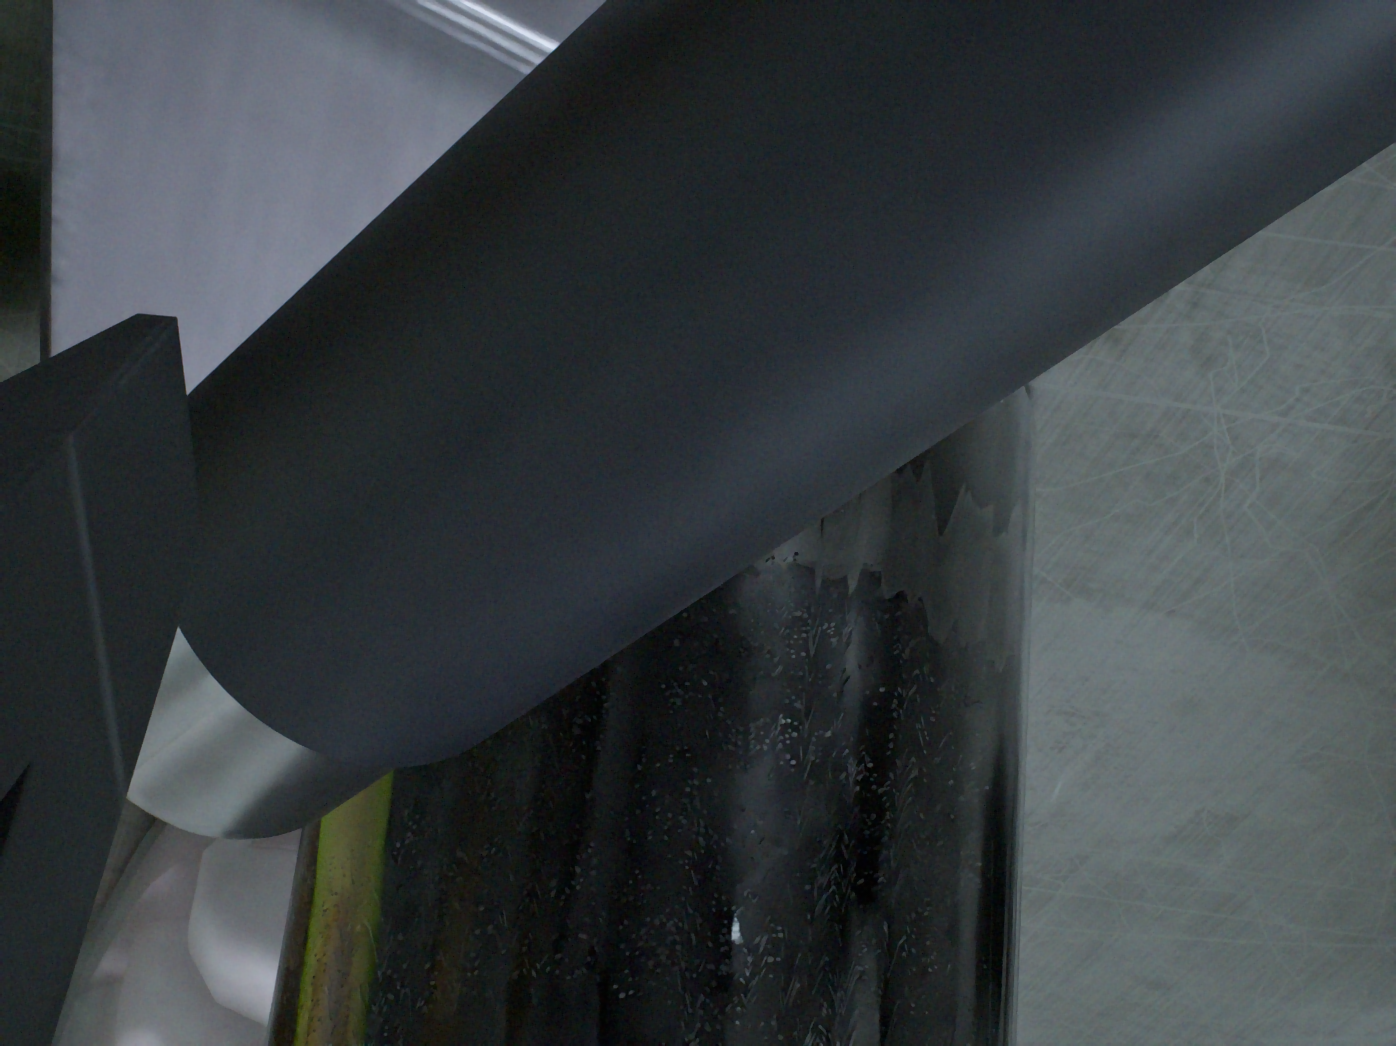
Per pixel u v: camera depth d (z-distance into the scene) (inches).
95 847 4.25
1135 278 5.50
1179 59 4.95
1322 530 11.78
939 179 5.31
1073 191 5.24
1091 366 11.00
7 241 10.94
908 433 6.00
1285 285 10.49
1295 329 10.70
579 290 5.93
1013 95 5.13
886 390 5.80
